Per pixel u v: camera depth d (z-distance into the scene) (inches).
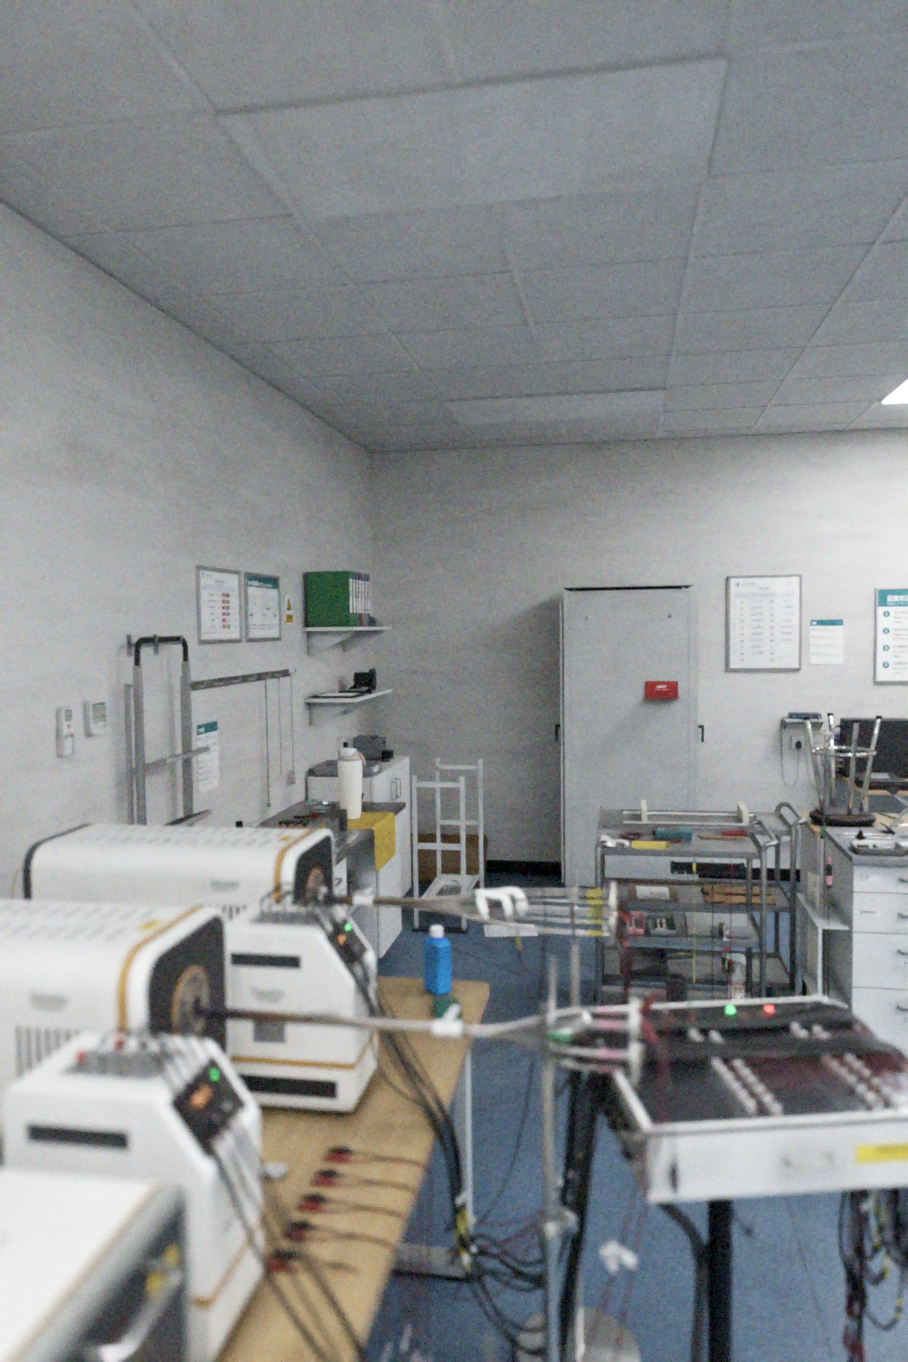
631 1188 117.10
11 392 110.62
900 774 239.88
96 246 122.15
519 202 111.15
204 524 161.58
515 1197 115.58
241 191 107.39
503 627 264.79
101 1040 51.53
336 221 115.65
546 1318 61.82
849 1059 63.93
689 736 231.94
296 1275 56.66
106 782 130.65
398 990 100.97
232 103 89.42
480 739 267.76
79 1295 35.21
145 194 107.80
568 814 238.19
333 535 233.71
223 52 81.51
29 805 113.69
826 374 190.32
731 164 102.65
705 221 117.11
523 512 261.97
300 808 200.00
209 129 94.00
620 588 243.13
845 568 248.32
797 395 207.60
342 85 86.71
